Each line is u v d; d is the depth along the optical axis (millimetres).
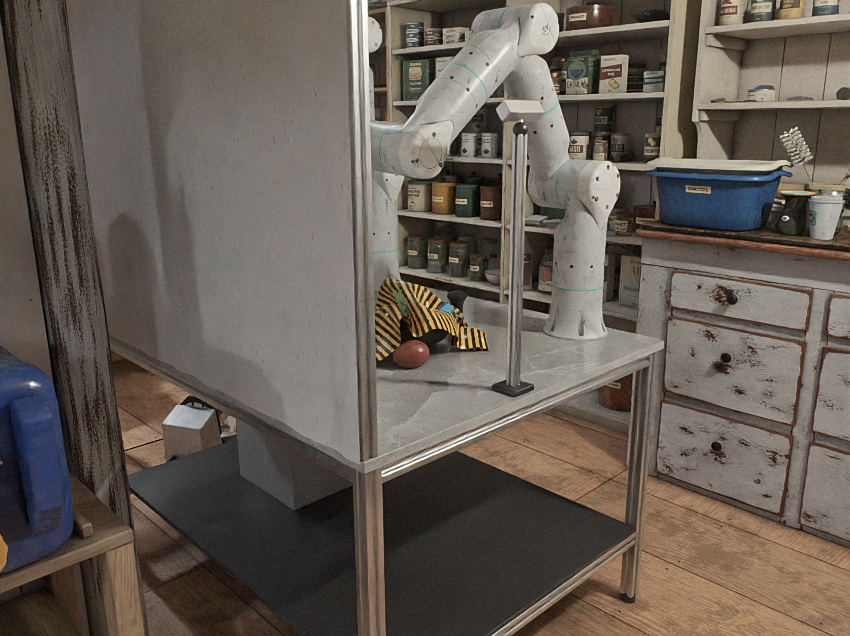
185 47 1288
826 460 2165
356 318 1084
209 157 1305
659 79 2646
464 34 3301
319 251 1109
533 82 1597
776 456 2271
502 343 1744
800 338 2165
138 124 1486
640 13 2684
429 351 1686
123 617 1168
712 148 2676
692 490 2516
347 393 1117
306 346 1179
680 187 2340
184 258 1459
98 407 1442
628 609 1909
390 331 1627
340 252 1069
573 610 1906
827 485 2176
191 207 1383
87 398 1424
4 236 1299
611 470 2671
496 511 1949
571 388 1533
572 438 2942
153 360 1676
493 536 1831
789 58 2593
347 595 1606
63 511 1059
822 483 2185
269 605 1576
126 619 1173
